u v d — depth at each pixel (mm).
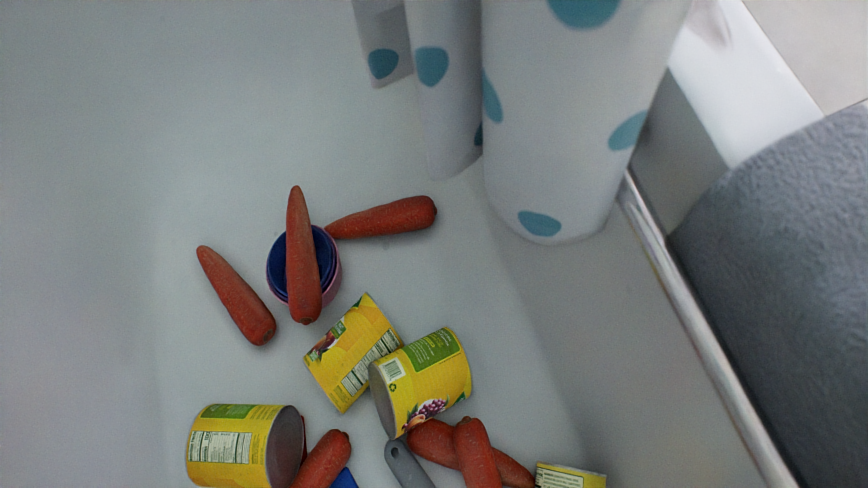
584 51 243
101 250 686
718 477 432
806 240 283
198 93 785
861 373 270
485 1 263
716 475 434
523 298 703
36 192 624
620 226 460
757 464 306
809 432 301
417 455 663
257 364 708
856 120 300
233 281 712
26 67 642
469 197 761
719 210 307
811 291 282
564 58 249
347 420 680
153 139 771
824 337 279
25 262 586
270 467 584
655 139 375
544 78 265
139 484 620
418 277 738
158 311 724
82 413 587
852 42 992
